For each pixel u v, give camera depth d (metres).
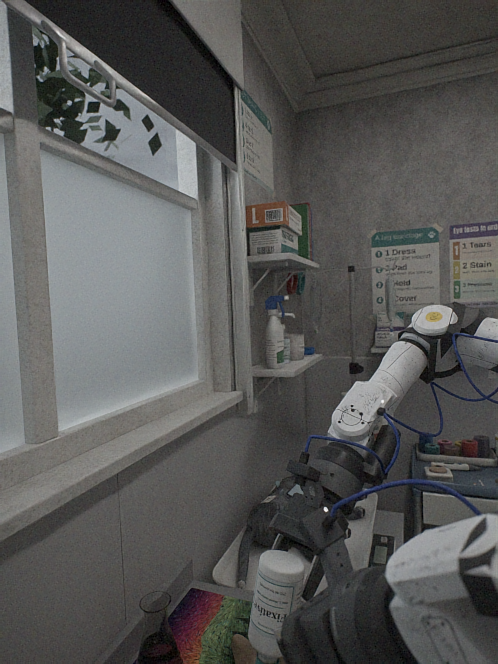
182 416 0.962
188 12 0.895
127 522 0.760
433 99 1.772
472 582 0.273
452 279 1.785
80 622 0.650
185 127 0.917
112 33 0.698
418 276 1.828
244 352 1.226
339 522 0.623
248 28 1.376
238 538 1.158
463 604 0.299
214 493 1.092
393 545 1.169
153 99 0.806
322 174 1.951
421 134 1.797
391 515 1.397
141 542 0.798
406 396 1.880
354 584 0.396
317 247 1.980
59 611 0.612
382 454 0.685
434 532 0.347
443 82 1.753
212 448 1.086
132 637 0.738
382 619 0.350
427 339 0.780
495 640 0.292
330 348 1.989
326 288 1.977
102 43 0.674
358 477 0.664
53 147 0.700
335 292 1.964
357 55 1.669
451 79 1.736
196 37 0.977
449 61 1.698
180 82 0.902
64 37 0.597
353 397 0.725
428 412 1.852
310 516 0.454
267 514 1.128
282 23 1.432
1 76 0.630
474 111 1.723
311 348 1.579
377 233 1.878
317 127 1.945
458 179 1.759
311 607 0.455
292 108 1.927
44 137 0.682
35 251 0.657
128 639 0.728
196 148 1.159
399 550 0.359
